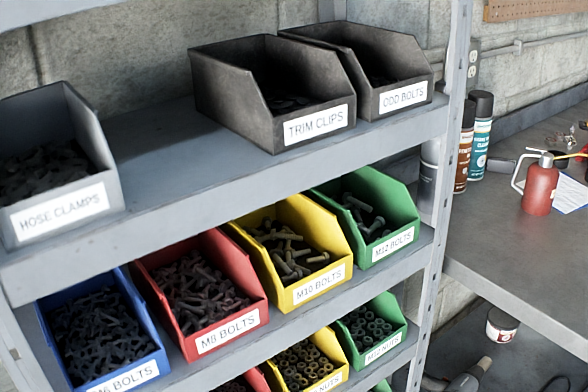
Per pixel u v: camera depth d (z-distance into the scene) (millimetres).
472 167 1171
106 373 562
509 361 1487
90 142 500
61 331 618
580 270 870
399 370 1494
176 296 686
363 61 773
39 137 560
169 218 477
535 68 1437
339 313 722
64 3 336
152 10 678
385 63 735
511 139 1400
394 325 944
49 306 654
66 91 544
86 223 441
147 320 571
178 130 630
